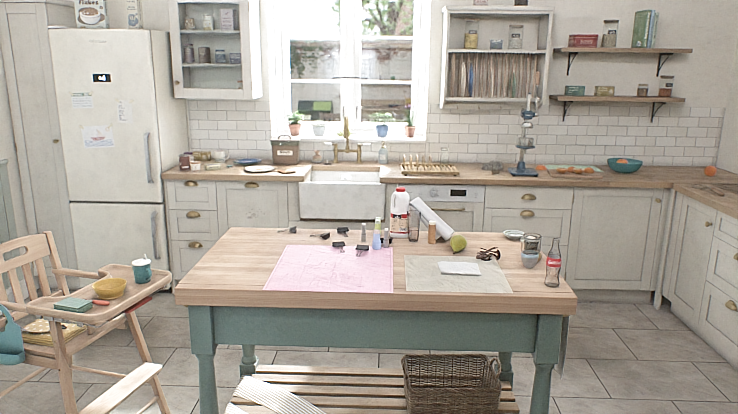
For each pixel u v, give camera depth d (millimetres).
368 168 4297
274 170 4102
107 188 3975
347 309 2068
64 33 3724
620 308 4063
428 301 1993
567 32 4233
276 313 2082
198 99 4452
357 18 4478
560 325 2024
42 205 4088
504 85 4140
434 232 2510
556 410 2876
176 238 4105
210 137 4514
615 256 4031
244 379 2729
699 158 4420
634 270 4052
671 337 3647
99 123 3863
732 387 3096
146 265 2438
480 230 4000
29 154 3997
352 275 2144
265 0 4252
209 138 4517
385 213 4004
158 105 3905
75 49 3747
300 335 2101
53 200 4075
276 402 2556
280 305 2016
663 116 4351
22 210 4095
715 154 4408
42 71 3851
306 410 2500
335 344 2105
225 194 4011
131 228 4042
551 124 4395
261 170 4016
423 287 2040
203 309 2058
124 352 3390
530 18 4218
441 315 2061
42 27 3771
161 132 3966
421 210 2548
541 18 4155
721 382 3143
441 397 2385
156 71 3861
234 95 4107
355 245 2490
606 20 4060
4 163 3866
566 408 2893
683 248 3748
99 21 3857
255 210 4041
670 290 3892
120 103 3824
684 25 4192
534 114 3968
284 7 4477
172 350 3419
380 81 4603
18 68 3851
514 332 2068
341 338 2098
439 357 2654
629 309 4048
